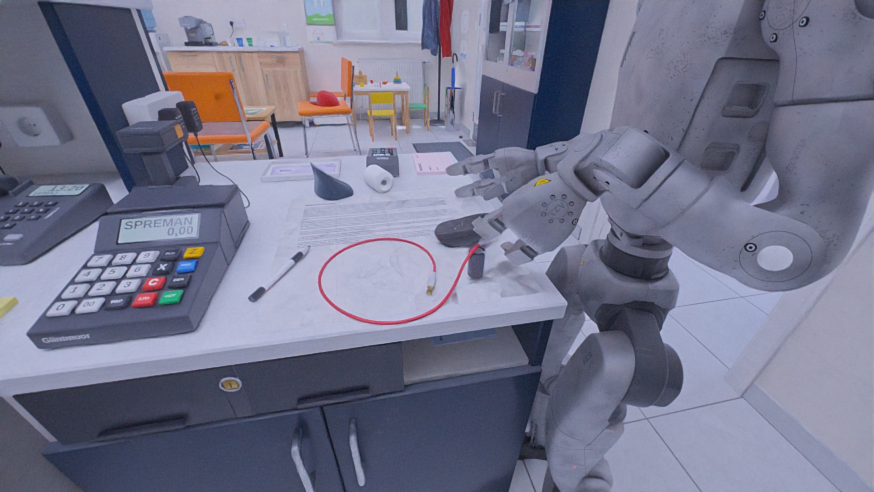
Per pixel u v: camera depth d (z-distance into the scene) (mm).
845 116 226
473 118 3832
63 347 387
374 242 593
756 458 1018
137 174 680
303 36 4065
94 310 386
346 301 464
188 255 460
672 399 446
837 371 936
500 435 645
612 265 500
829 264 259
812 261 259
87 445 443
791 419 1048
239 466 530
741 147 333
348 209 699
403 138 3928
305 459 556
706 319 1522
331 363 454
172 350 388
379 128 4297
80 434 429
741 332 1458
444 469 669
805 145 243
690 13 308
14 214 568
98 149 821
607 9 1644
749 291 1697
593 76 1815
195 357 389
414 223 655
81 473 466
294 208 697
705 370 1287
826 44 222
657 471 984
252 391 451
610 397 445
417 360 566
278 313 442
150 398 422
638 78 372
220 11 3787
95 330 378
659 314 491
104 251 468
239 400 455
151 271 443
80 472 464
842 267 900
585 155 366
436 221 663
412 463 632
